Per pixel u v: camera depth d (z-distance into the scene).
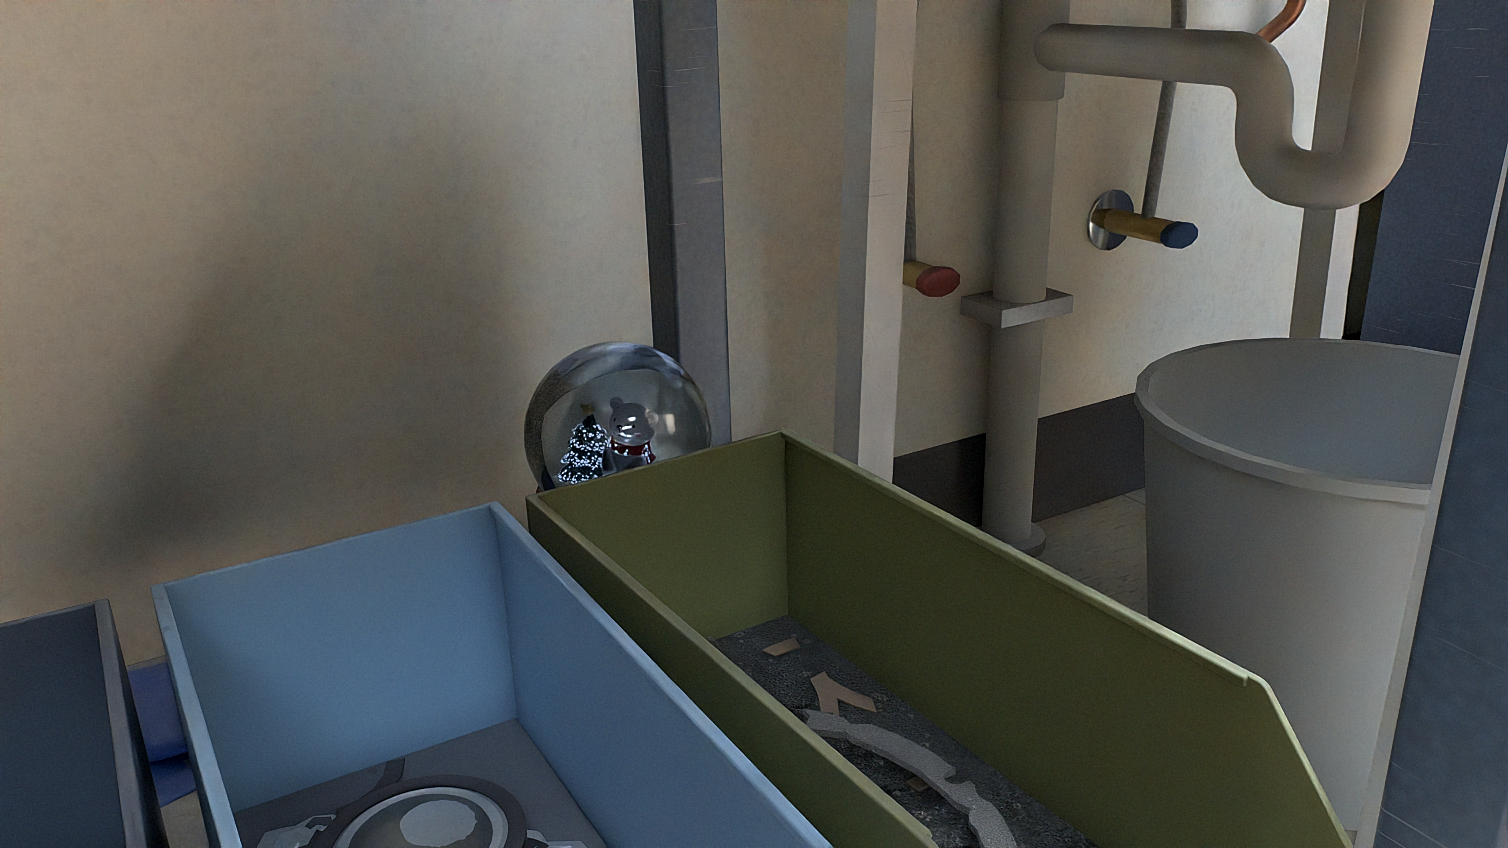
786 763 0.382
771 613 0.637
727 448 0.589
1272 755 0.393
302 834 0.499
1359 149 0.729
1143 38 0.853
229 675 0.496
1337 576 0.680
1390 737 0.516
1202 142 1.138
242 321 0.752
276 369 0.771
